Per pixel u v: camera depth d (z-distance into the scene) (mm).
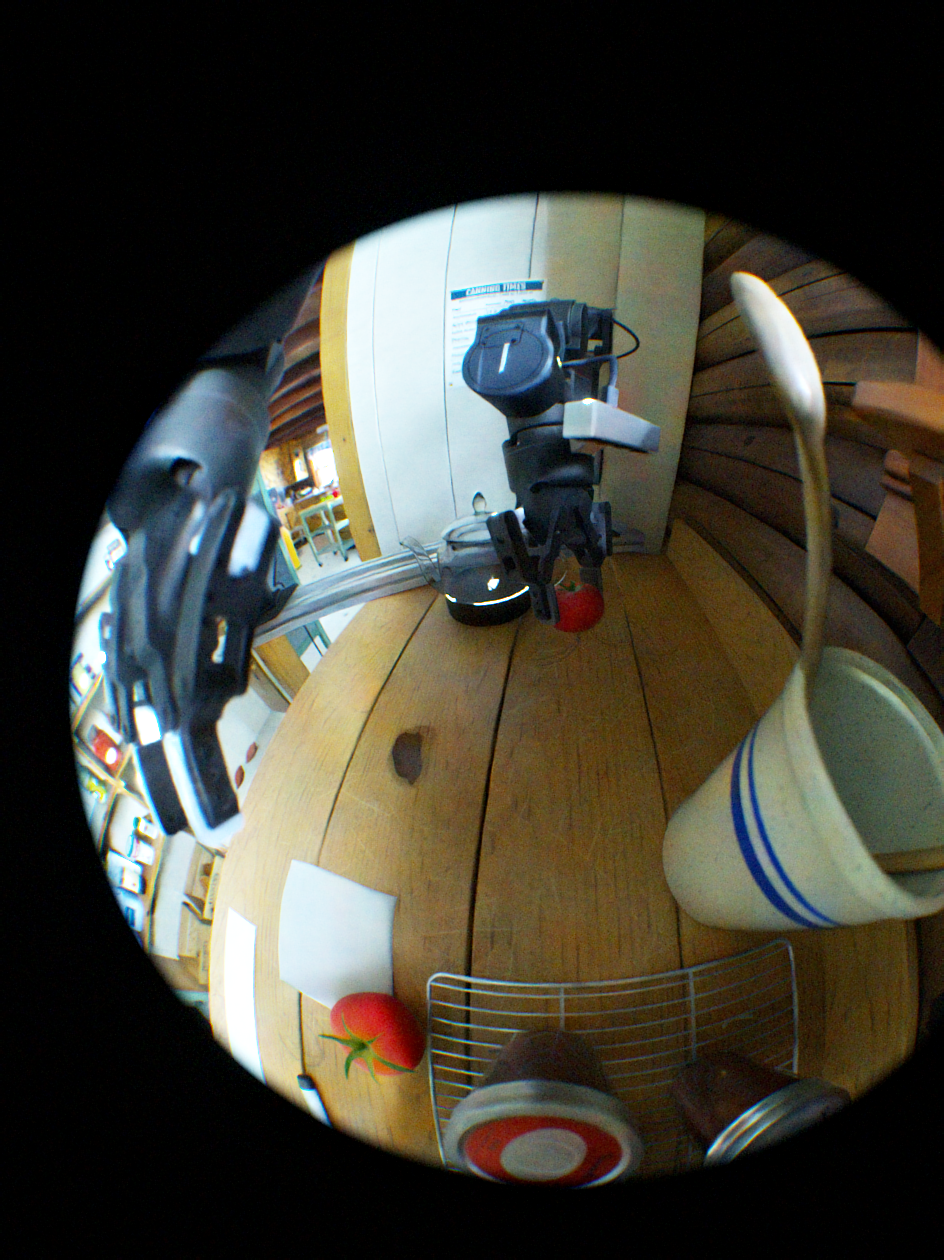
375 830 188
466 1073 63
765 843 86
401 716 267
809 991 97
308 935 112
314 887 141
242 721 992
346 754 231
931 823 63
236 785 850
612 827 210
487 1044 84
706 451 408
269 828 162
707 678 327
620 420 133
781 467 232
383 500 567
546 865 188
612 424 131
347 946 118
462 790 223
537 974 132
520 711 281
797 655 228
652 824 212
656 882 180
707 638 381
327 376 250
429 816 204
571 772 241
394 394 359
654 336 292
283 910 117
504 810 215
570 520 227
